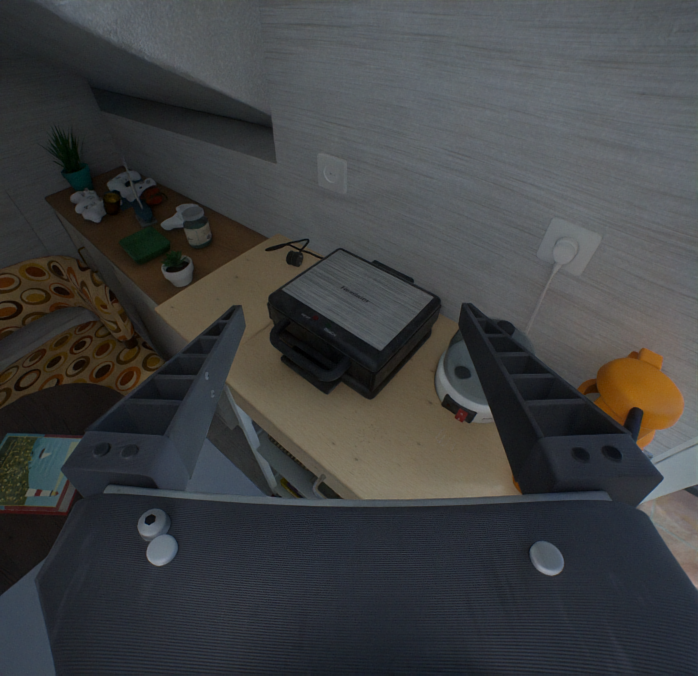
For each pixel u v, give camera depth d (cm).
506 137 50.9
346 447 57.4
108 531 6.3
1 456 83.1
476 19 43.9
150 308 122.5
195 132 114.7
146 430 10.5
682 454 64.4
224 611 5.2
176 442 9.0
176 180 136.8
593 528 5.9
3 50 118.0
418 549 5.9
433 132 58.5
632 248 47.4
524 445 8.8
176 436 9.1
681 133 37.5
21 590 41.3
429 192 66.8
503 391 10.2
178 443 9.1
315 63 64.9
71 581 5.6
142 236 117.6
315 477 86.4
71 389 101.9
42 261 119.3
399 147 65.0
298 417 61.2
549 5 38.6
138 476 7.8
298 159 85.1
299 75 69.1
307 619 5.0
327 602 5.2
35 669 36.5
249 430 86.9
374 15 52.1
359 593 5.3
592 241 50.2
